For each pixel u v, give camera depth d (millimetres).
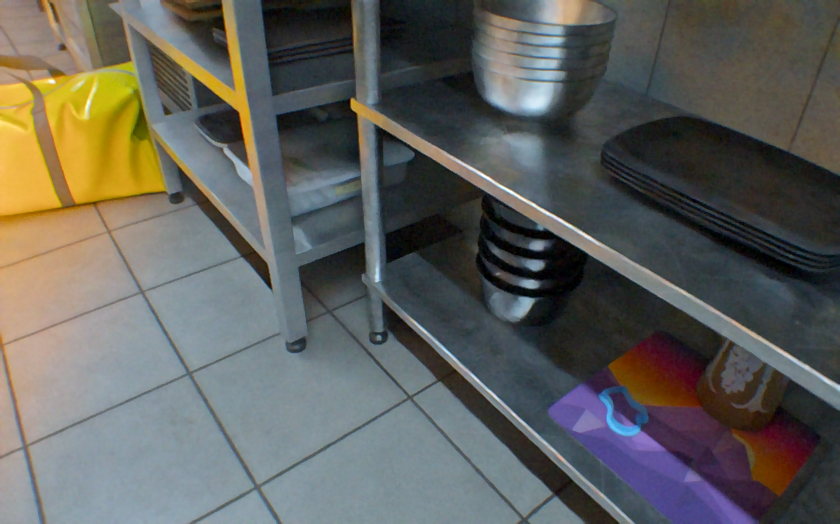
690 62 866
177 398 1022
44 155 1359
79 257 1337
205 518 843
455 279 1071
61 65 2457
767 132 812
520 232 853
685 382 887
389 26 1028
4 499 838
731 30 797
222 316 1201
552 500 900
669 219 617
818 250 515
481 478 925
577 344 947
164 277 1294
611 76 986
